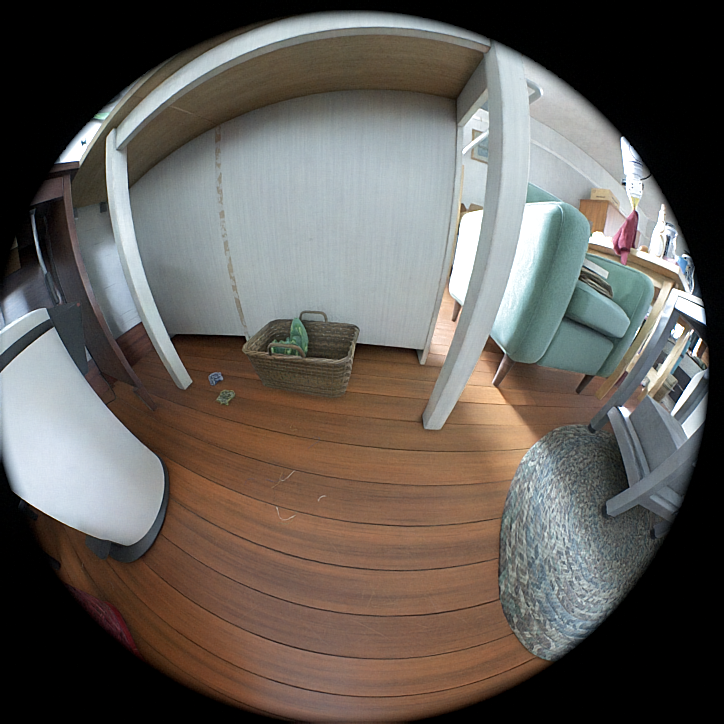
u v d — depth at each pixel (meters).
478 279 0.226
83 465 0.090
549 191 1.092
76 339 0.126
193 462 0.331
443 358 0.679
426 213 0.360
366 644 0.099
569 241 0.195
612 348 0.301
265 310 0.599
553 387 0.539
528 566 0.145
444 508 0.284
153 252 0.462
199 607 0.103
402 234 0.406
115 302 0.469
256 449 0.383
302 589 0.175
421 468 0.357
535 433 0.389
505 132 0.075
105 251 0.334
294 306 0.578
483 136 0.207
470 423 0.442
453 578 0.175
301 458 0.376
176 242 0.445
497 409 0.474
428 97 0.146
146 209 0.339
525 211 0.278
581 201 0.882
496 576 0.156
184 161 0.256
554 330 0.330
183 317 0.657
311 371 0.455
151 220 0.374
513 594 0.114
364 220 0.397
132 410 0.411
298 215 0.402
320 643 0.099
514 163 0.101
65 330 0.100
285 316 0.605
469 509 0.273
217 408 0.467
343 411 0.482
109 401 0.418
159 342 0.396
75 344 0.124
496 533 0.222
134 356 0.617
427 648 0.080
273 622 0.120
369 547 0.238
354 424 0.451
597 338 0.307
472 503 0.282
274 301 0.574
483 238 0.197
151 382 0.530
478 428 0.427
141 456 0.229
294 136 0.255
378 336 0.606
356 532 0.260
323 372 0.453
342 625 0.128
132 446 0.214
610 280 0.264
